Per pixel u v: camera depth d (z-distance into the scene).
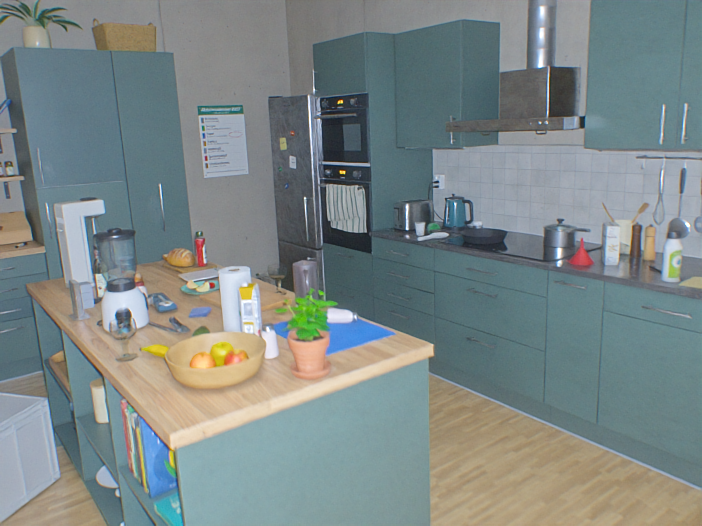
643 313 2.624
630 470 2.781
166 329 2.217
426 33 3.710
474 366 3.506
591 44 2.870
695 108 2.548
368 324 2.184
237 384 1.727
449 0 3.969
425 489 2.067
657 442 2.671
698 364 2.470
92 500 2.733
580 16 3.258
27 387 4.003
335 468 1.802
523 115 3.300
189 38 5.038
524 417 3.313
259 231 5.720
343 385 1.765
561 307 2.958
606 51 2.817
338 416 1.777
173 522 1.725
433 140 3.814
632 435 2.764
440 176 4.229
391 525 1.990
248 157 5.532
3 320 3.997
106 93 4.148
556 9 3.239
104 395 2.523
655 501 2.553
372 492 1.912
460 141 3.634
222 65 5.247
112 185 4.266
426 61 3.749
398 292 3.955
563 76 3.212
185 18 4.992
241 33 5.308
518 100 3.310
